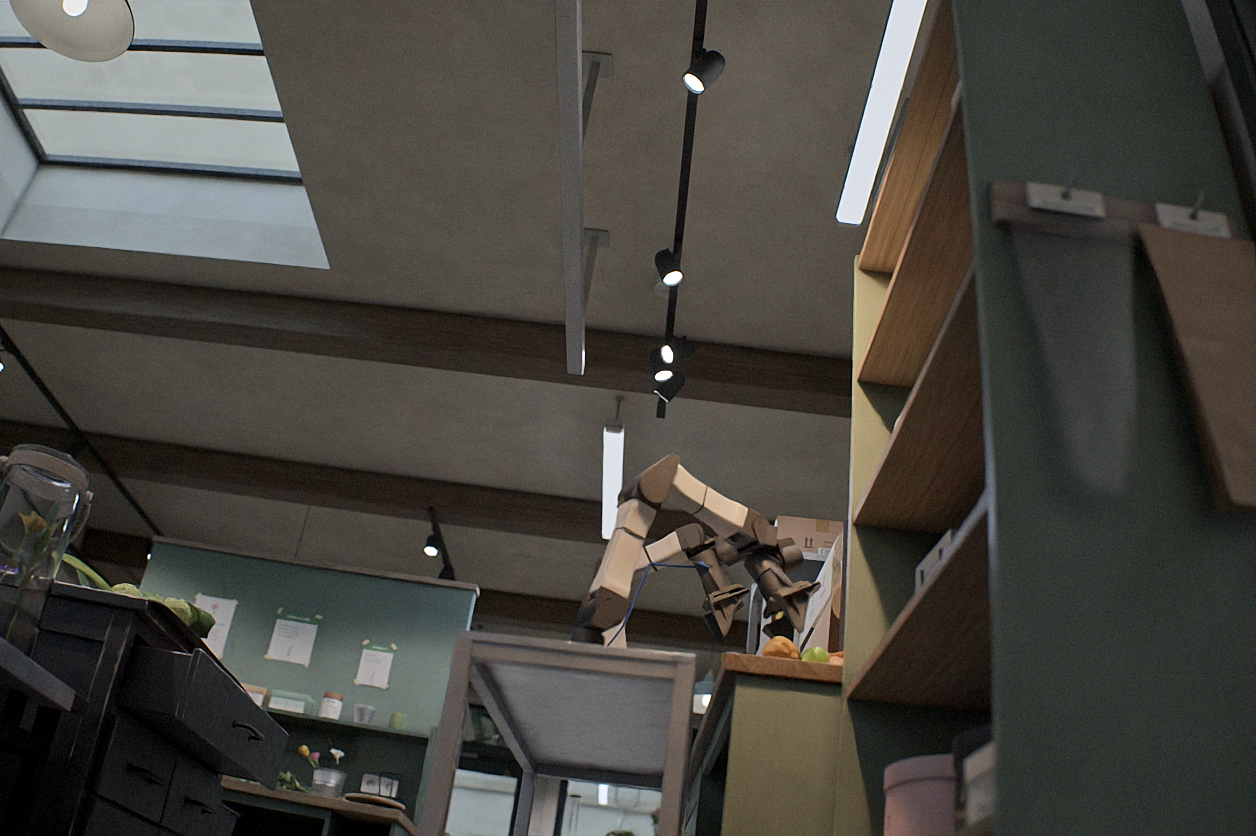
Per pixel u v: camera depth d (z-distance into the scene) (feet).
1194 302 4.086
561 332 15.797
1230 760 3.291
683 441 18.382
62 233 15.625
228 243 15.558
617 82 11.717
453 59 11.684
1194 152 4.714
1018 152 4.649
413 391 18.064
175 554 17.477
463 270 15.020
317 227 14.552
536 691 6.476
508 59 11.602
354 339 15.672
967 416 5.462
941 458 5.857
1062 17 5.164
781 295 14.627
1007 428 3.924
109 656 6.705
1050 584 3.612
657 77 11.584
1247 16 4.883
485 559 24.051
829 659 6.634
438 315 15.897
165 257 15.555
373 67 11.903
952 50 5.897
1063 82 4.907
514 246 14.429
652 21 10.924
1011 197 4.447
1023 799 3.236
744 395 15.671
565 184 10.598
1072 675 3.446
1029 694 3.413
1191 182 4.613
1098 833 3.177
